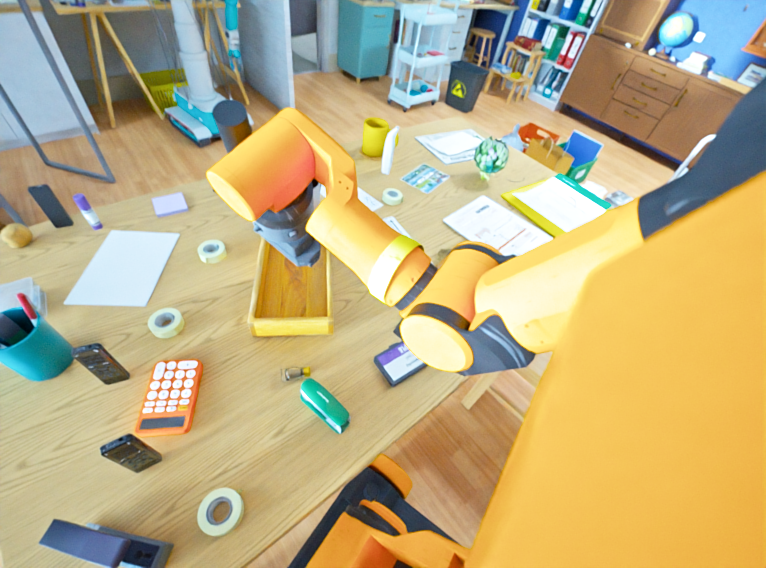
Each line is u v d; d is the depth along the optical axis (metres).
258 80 2.954
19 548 0.389
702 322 0.061
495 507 0.094
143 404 0.508
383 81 3.680
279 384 0.574
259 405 0.546
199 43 2.070
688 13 2.766
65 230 0.727
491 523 0.081
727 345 0.054
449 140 1.245
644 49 3.061
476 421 1.342
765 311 0.053
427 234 0.888
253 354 0.602
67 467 0.452
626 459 0.051
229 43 2.265
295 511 0.460
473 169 1.150
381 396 0.585
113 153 2.167
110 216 0.774
